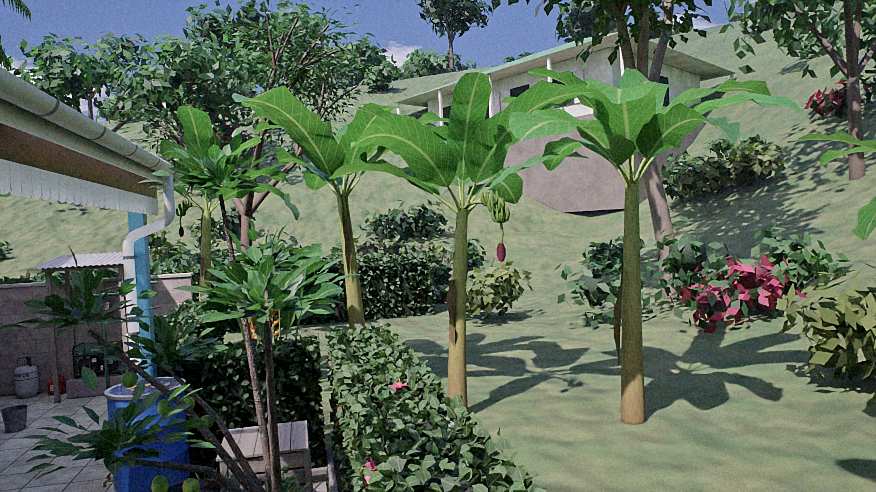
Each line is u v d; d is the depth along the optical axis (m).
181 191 11.271
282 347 5.185
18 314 8.497
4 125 2.343
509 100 7.095
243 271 1.375
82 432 6.671
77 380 8.182
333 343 4.971
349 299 8.175
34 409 7.694
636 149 6.000
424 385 3.522
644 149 5.942
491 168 6.650
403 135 6.014
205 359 5.003
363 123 7.271
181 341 6.067
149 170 4.300
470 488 2.346
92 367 8.274
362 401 3.295
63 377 8.502
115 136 3.103
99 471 5.485
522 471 2.090
